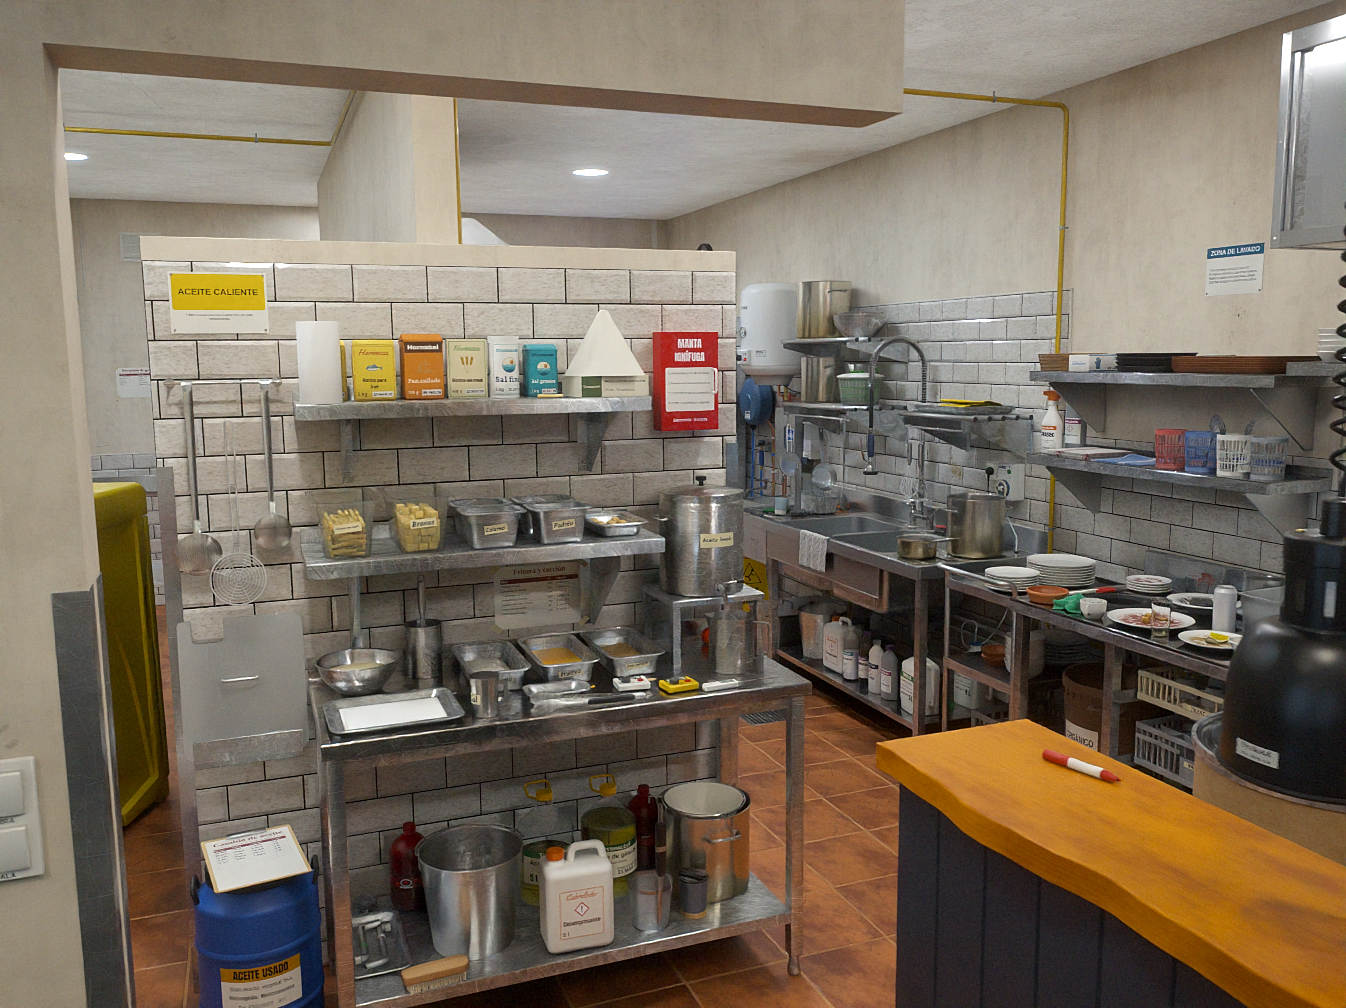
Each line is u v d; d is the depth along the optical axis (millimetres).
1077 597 3814
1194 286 4025
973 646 4971
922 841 1720
